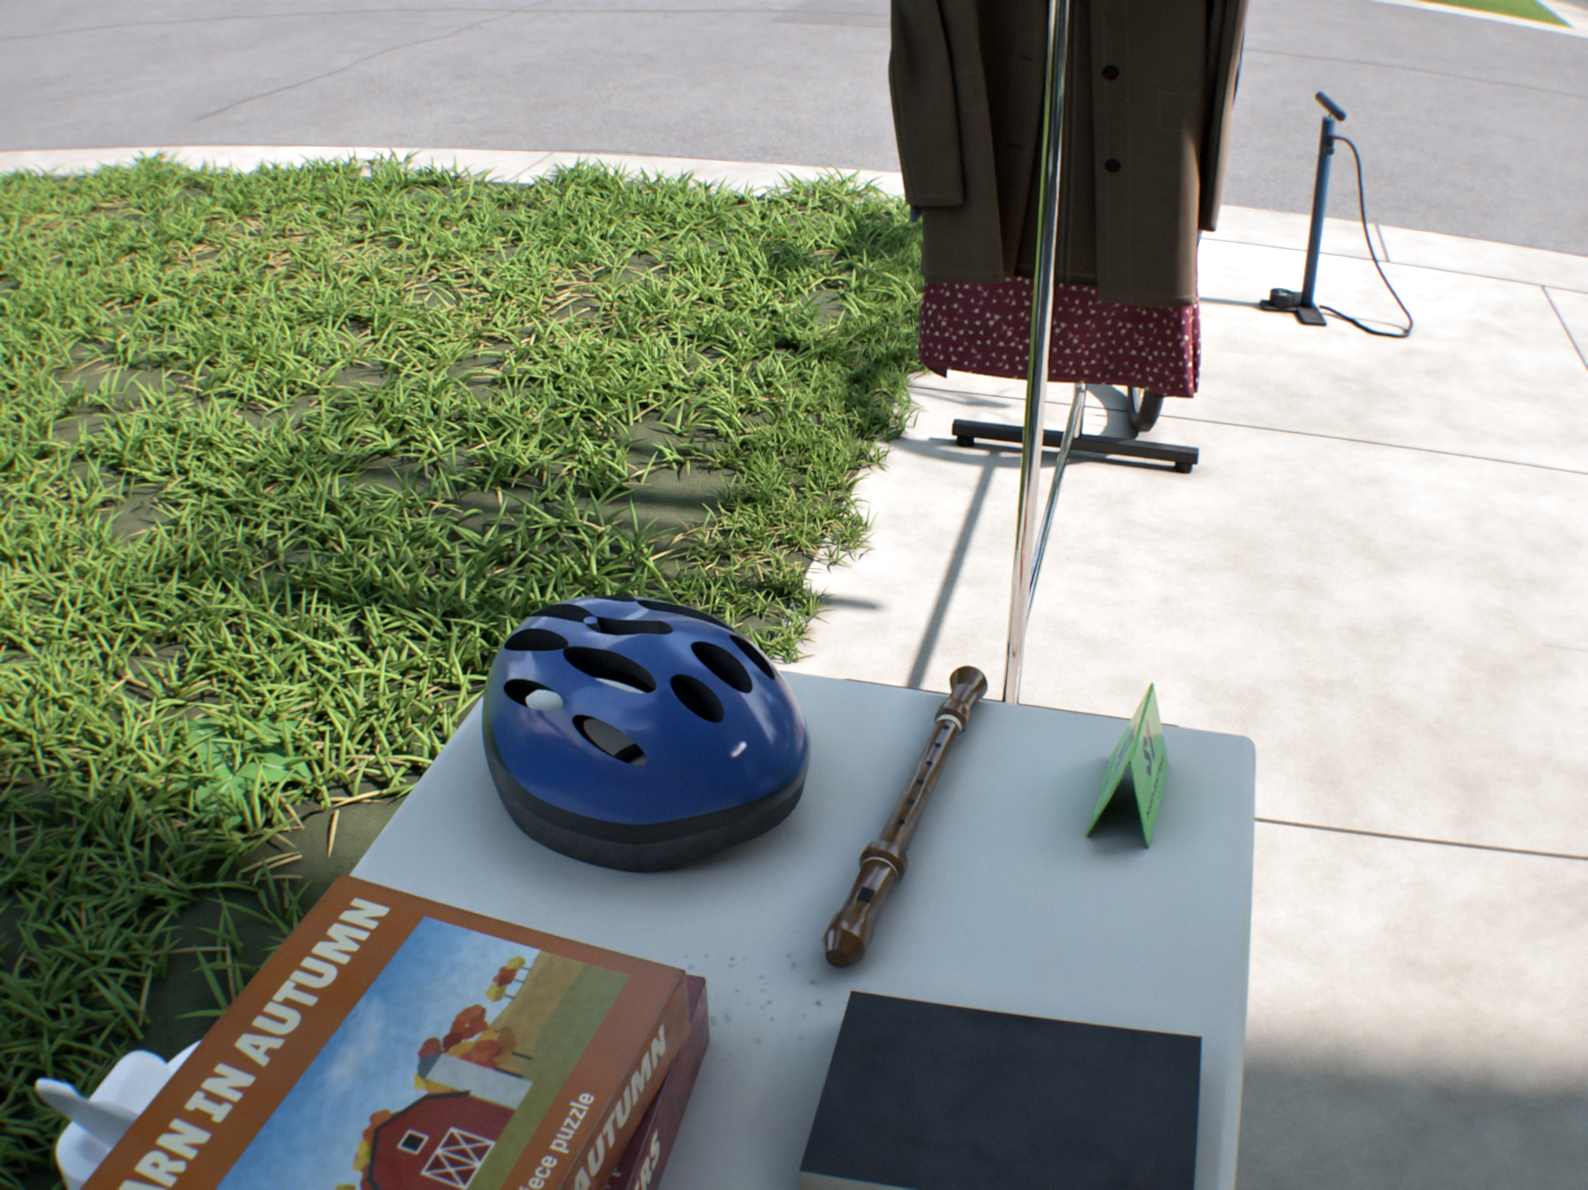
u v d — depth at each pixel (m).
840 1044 0.842
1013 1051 0.835
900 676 2.534
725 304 4.014
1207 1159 0.792
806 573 2.774
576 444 3.197
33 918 1.934
